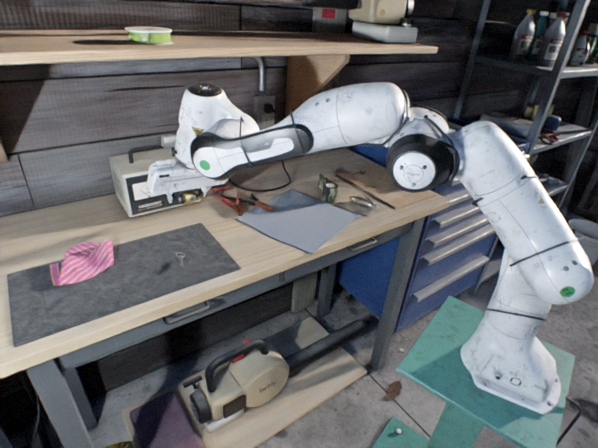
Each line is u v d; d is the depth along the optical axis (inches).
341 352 68.47
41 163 41.14
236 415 55.76
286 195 49.10
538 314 30.02
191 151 29.44
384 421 61.13
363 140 27.70
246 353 56.16
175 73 45.25
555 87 65.18
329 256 45.19
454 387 33.34
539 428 30.48
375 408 63.01
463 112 85.65
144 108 44.93
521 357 31.83
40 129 39.59
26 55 24.89
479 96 86.57
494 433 60.57
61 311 29.34
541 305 30.05
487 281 94.64
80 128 41.86
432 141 24.51
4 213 41.09
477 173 25.72
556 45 66.43
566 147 131.83
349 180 54.29
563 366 36.16
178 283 33.21
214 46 32.88
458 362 35.75
